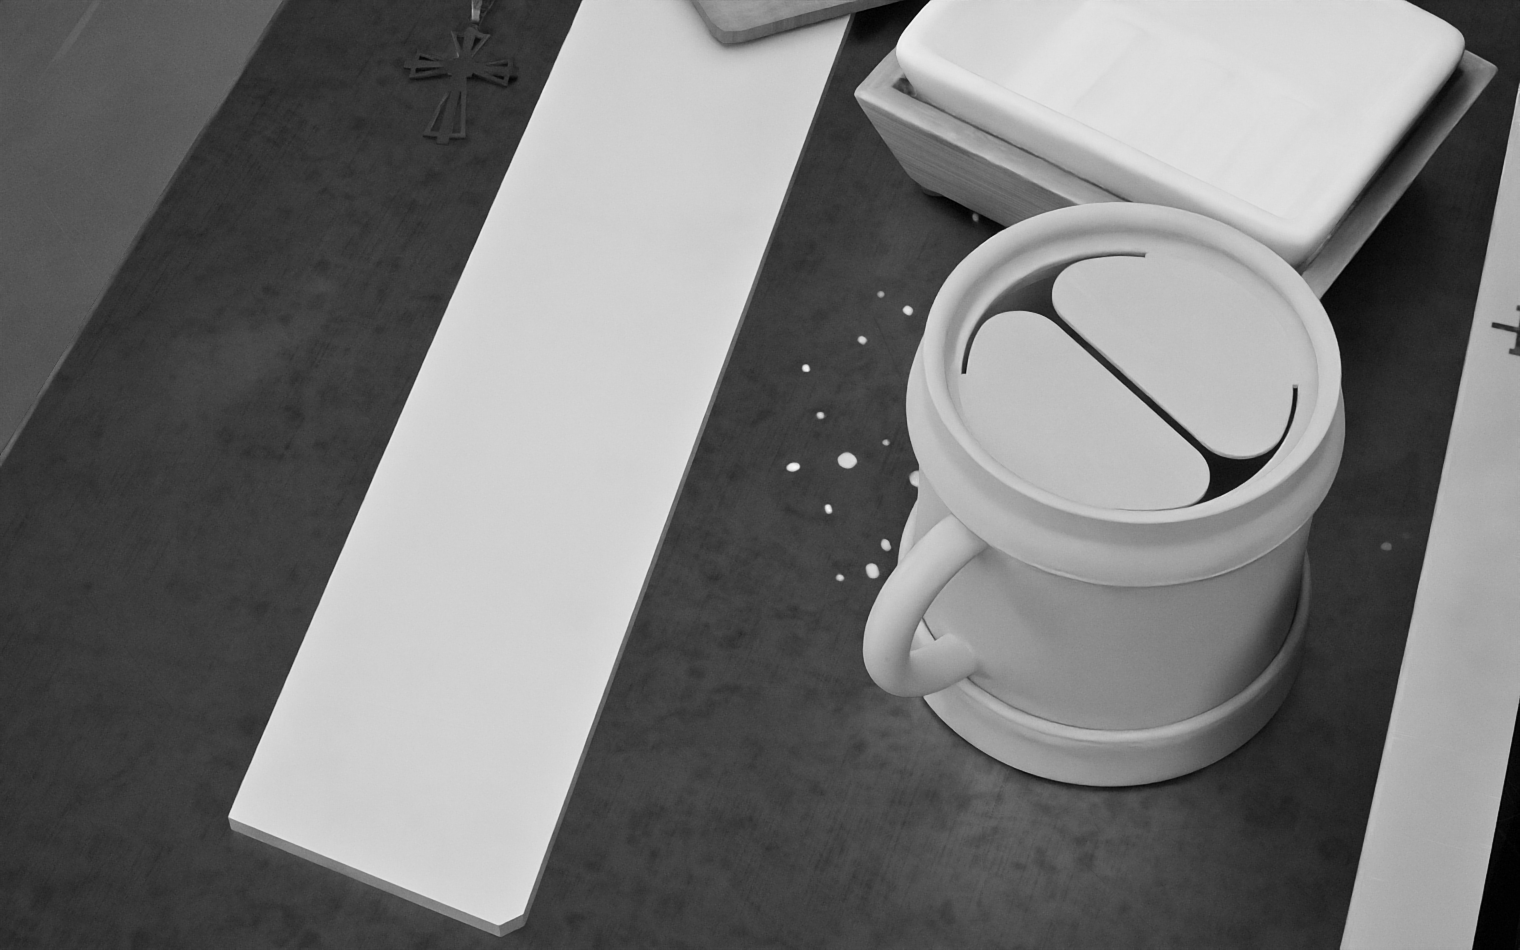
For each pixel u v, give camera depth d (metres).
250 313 0.794
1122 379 0.733
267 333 0.790
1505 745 0.592
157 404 0.777
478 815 0.701
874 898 0.694
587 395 0.771
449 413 0.768
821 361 0.784
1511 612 0.610
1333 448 0.664
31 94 2.021
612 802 0.709
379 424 0.773
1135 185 0.760
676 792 0.711
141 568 0.748
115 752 0.717
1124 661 0.679
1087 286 0.687
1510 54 0.846
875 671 0.679
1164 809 0.707
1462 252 0.804
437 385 0.773
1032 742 0.704
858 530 0.753
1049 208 0.778
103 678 0.729
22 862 0.700
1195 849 0.701
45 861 0.700
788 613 0.739
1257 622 0.687
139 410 0.776
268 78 0.843
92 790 0.711
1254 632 0.689
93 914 0.692
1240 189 0.783
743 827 0.705
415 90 0.839
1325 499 0.758
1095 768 0.705
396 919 0.692
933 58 0.777
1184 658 0.681
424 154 0.826
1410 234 0.808
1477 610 0.610
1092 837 0.703
